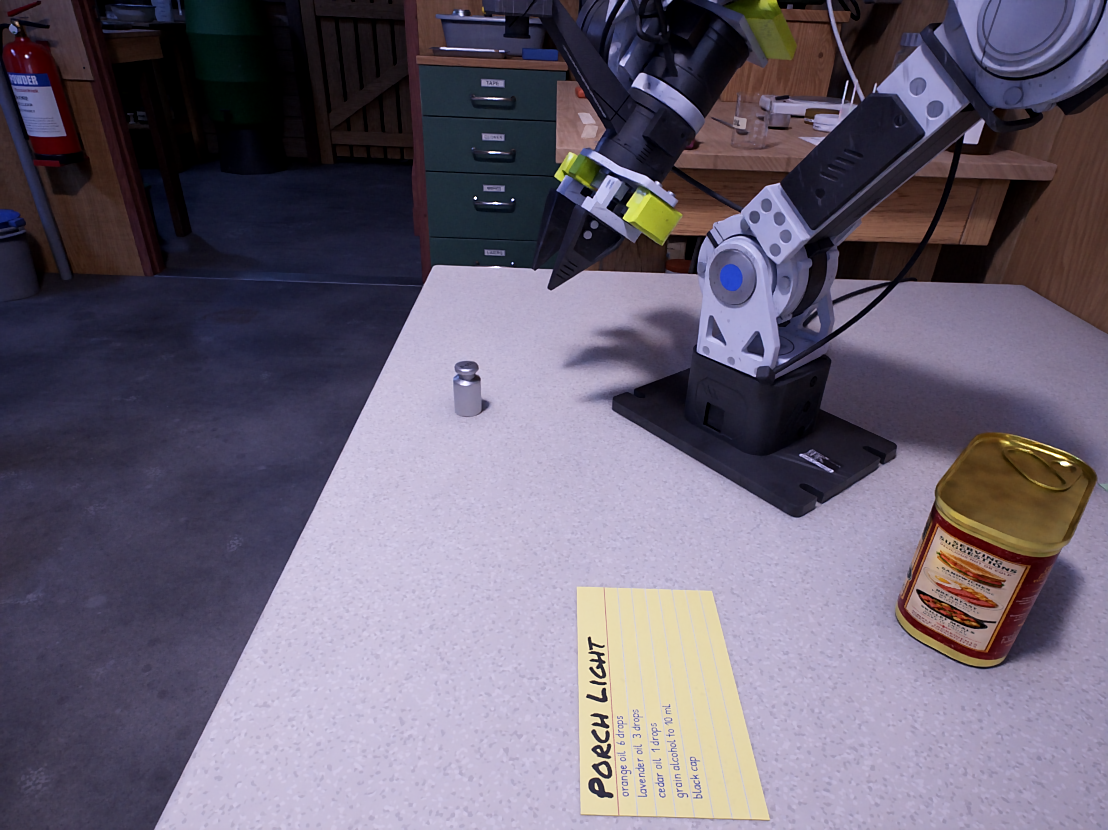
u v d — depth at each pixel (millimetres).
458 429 532
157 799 1044
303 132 5082
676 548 423
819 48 1296
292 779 289
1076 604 396
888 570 414
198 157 4930
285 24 4743
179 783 287
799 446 512
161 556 1489
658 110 467
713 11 451
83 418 1953
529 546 419
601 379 614
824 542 433
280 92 4950
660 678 339
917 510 466
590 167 506
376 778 291
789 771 301
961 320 772
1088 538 448
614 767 298
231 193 4230
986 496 344
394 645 351
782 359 486
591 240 474
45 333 2420
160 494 1672
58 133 2512
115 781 1065
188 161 4970
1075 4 296
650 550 420
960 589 340
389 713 317
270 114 4623
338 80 4868
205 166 4853
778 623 374
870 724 323
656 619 371
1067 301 818
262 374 2223
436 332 689
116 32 2818
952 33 341
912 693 338
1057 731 324
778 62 1306
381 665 340
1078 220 806
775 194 428
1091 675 353
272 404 2061
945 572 342
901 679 345
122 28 3007
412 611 371
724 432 511
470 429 533
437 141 2276
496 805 283
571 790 289
